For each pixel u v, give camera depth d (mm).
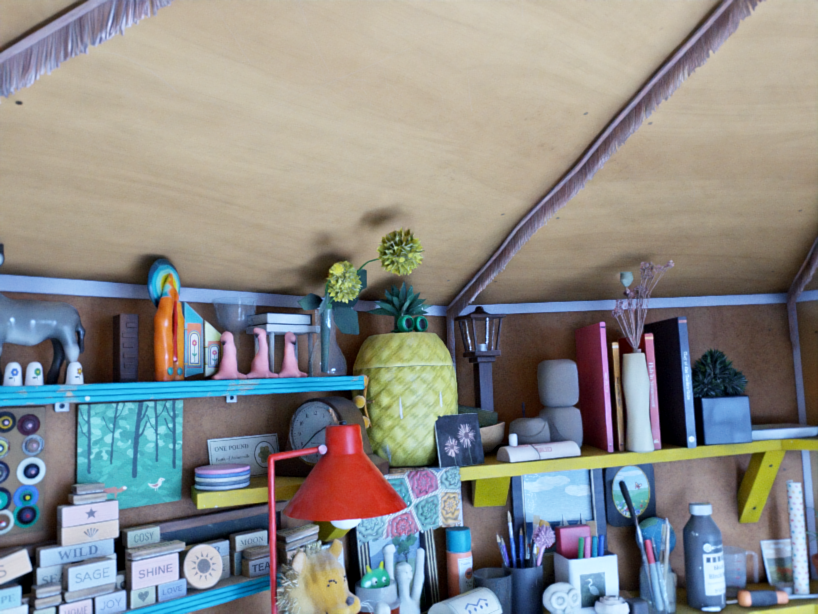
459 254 1266
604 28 738
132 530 945
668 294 1533
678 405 1334
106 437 975
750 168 1058
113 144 712
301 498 938
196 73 645
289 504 958
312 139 799
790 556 1477
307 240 1049
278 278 1158
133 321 930
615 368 1323
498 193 1063
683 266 1394
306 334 1264
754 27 777
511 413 1524
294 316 1158
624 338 1456
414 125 825
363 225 1049
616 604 1276
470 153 924
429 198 1020
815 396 1502
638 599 1297
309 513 909
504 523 1497
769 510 1501
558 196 1073
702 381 1349
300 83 699
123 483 988
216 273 1077
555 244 1280
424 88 760
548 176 1051
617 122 918
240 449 1134
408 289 1281
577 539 1397
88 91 629
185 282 1079
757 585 1461
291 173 857
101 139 699
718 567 1333
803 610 1317
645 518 1485
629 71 830
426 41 687
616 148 997
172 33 590
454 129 857
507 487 1412
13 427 883
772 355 1541
